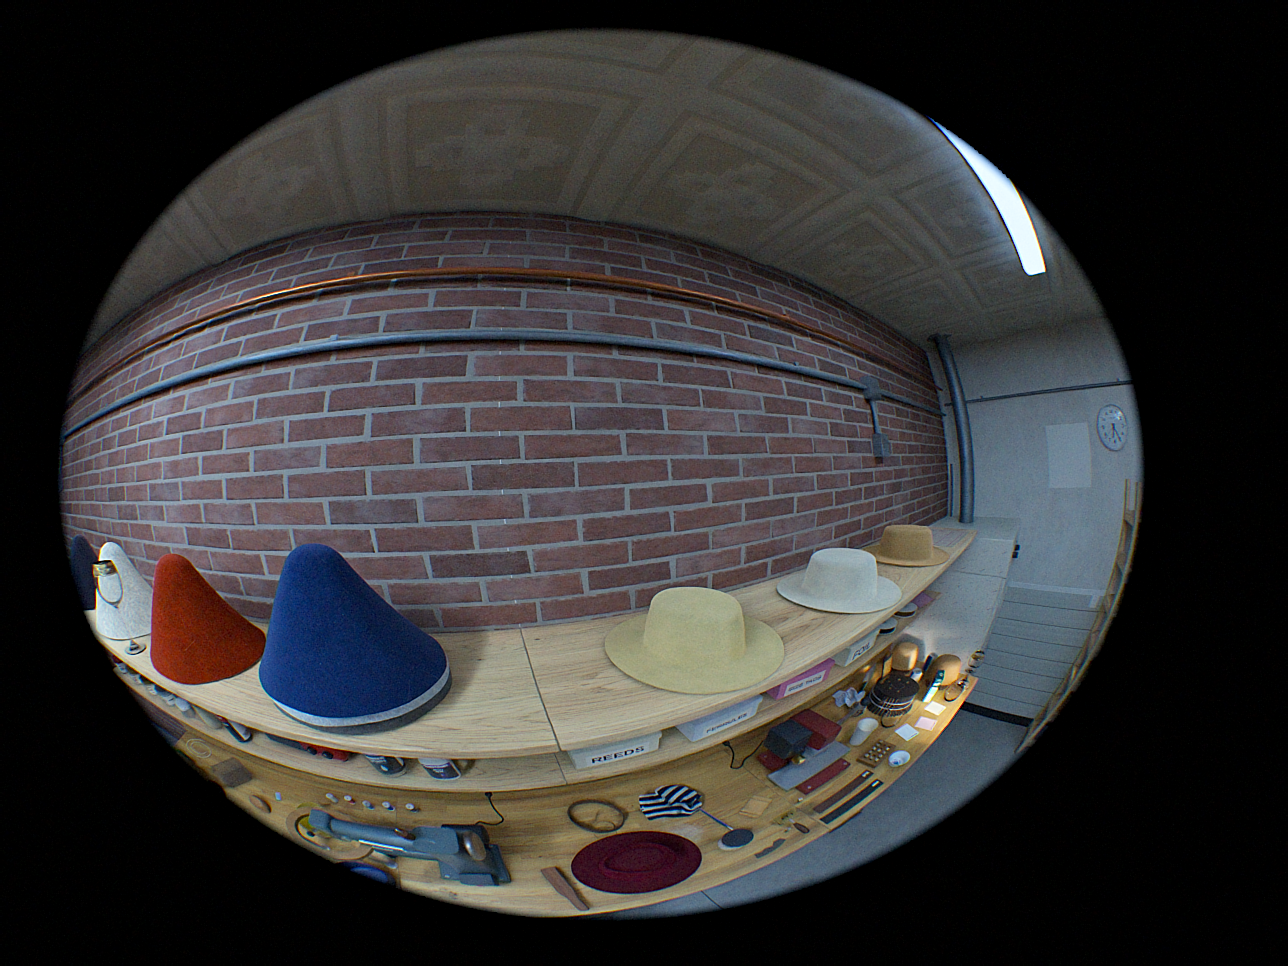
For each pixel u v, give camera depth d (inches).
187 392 14.28
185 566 9.78
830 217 21.02
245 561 17.10
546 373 25.98
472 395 24.20
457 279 23.52
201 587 10.45
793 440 33.94
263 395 18.24
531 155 15.74
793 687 25.10
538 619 25.27
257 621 16.77
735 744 31.74
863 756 18.90
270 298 16.36
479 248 23.98
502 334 23.89
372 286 21.09
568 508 26.23
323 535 20.14
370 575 21.24
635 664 18.36
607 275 26.04
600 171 18.96
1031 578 26.95
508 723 11.99
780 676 14.55
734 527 31.00
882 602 20.58
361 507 21.31
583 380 26.95
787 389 34.15
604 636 23.14
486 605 24.07
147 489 11.66
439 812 15.59
